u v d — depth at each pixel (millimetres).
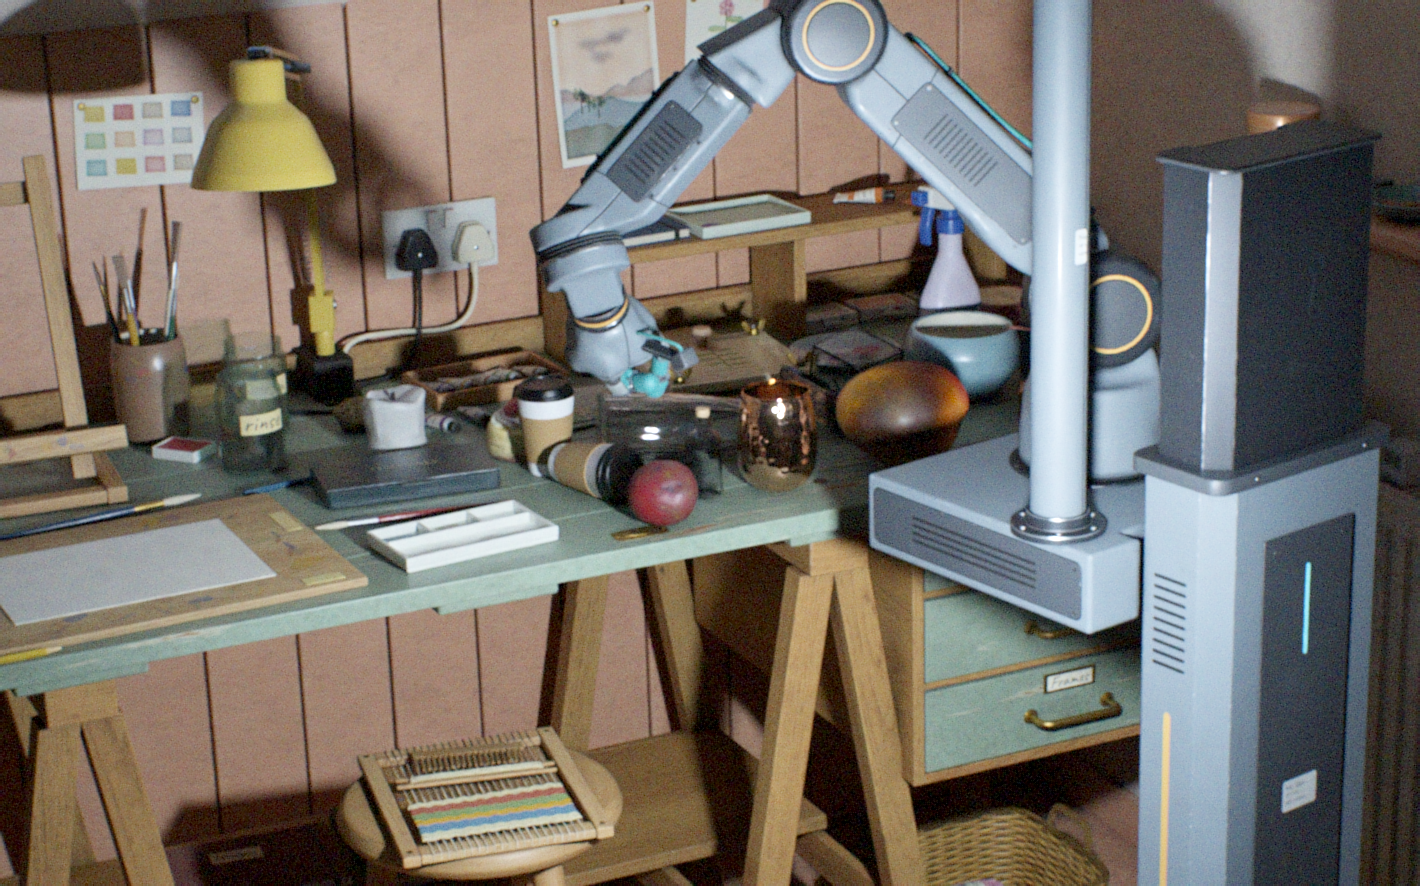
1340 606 2786
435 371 3652
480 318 3758
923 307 3647
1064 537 2724
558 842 3097
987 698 3380
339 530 3162
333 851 3541
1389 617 3358
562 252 2741
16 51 3407
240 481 3327
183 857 3537
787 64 2728
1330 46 3436
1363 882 3482
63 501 3243
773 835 3341
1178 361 2667
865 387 3259
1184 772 2762
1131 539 2733
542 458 3296
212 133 3057
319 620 2952
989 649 3361
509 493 3260
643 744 3897
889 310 3875
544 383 3295
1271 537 2702
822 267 3954
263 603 2952
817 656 3297
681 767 3824
